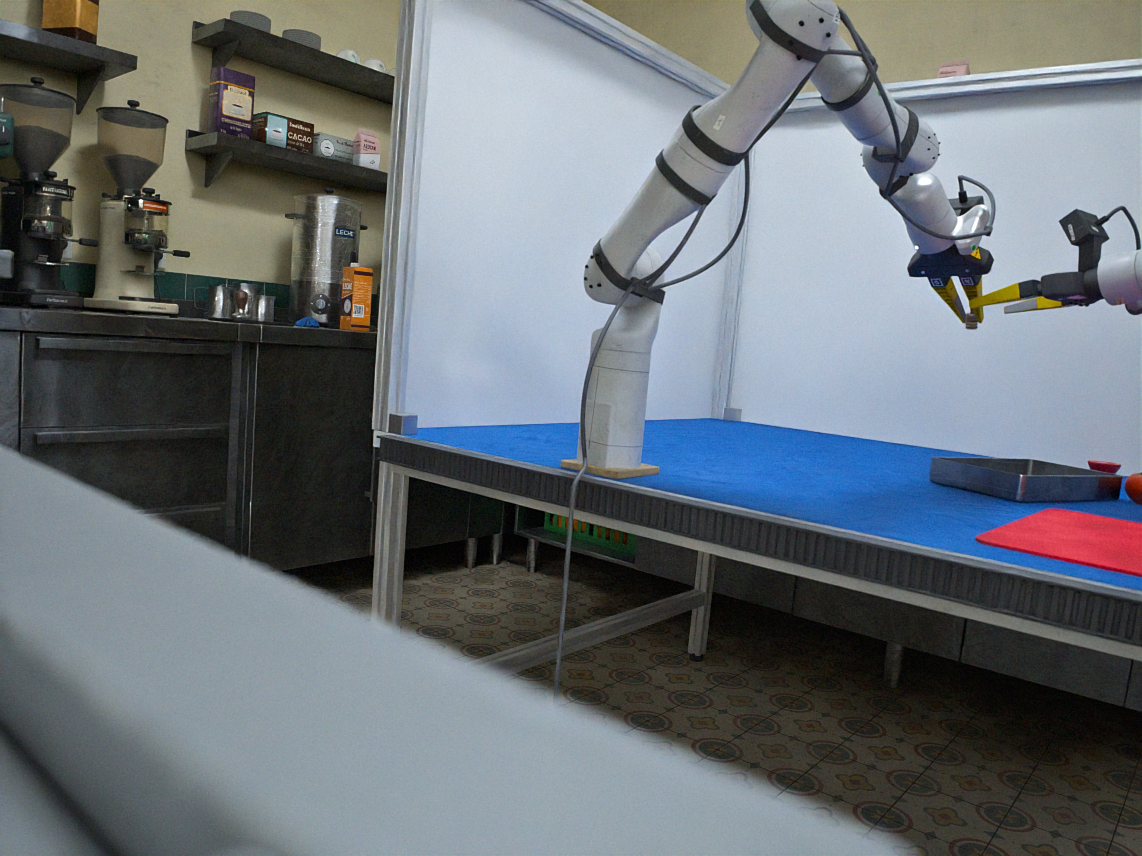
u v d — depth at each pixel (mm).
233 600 143
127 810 100
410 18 1471
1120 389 1857
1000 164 2003
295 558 2623
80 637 120
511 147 1739
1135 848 1650
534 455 1403
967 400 2072
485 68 1656
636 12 3634
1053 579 836
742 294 2463
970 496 1345
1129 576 861
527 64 1742
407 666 122
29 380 1979
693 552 2795
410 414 1540
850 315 2258
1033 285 1248
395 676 118
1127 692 2074
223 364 2358
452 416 1714
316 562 2685
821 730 2127
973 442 2066
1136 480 1396
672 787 94
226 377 2370
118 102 2617
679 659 2551
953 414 2095
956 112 2064
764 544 1031
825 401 2310
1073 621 818
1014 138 1980
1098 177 1869
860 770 1927
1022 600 848
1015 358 1998
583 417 1201
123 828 101
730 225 2436
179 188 2807
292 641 127
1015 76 1938
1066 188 1913
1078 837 1684
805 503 1154
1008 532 1036
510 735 103
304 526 2633
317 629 133
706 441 1843
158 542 173
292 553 2612
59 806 107
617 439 1250
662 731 2057
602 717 2109
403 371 1552
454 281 1670
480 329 1741
